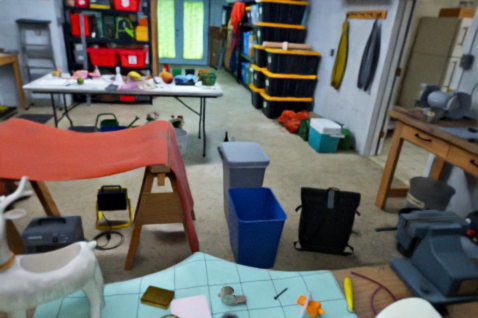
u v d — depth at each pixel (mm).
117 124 3762
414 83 4496
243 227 1803
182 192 1719
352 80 4133
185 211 1750
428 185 2462
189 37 10351
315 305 595
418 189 2441
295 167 3458
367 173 3447
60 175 1572
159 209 1763
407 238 751
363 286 681
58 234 1670
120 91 3039
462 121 2341
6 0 4327
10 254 458
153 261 1980
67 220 1761
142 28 5007
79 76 3339
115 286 631
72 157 1791
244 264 1931
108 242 2115
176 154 2112
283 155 3755
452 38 3882
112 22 9013
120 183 2861
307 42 5458
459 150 1987
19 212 452
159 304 586
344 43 4211
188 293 629
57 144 1917
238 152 2231
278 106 5087
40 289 467
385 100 3677
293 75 4905
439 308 615
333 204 2042
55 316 559
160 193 1726
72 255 527
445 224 697
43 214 2352
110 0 4862
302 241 2113
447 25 3948
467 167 1935
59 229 1685
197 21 10210
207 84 3478
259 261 1944
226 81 8164
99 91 3002
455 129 2105
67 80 3248
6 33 4475
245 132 4447
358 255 2172
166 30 10140
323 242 2118
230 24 7454
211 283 655
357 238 2350
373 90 3709
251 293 639
